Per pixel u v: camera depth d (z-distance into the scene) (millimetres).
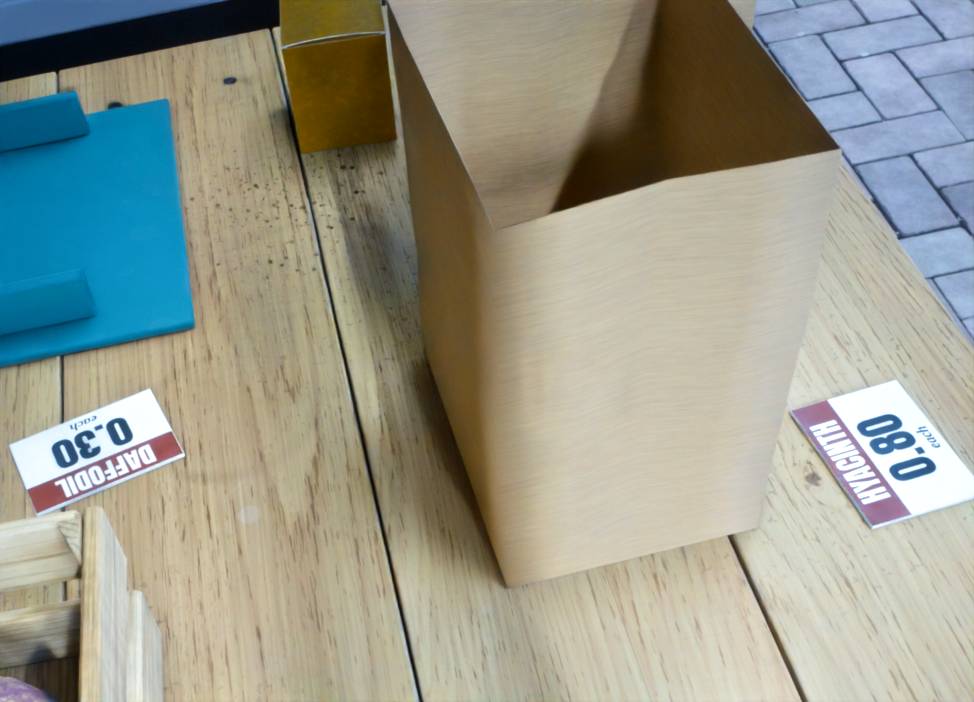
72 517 412
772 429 437
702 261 368
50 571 431
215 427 551
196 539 513
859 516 482
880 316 547
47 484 539
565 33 447
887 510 480
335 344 575
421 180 450
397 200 636
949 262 1814
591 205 341
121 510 527
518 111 466
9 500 538
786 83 365
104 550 407
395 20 410
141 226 638
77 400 572
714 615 462
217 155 678
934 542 471
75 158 683
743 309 384
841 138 2019
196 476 535
